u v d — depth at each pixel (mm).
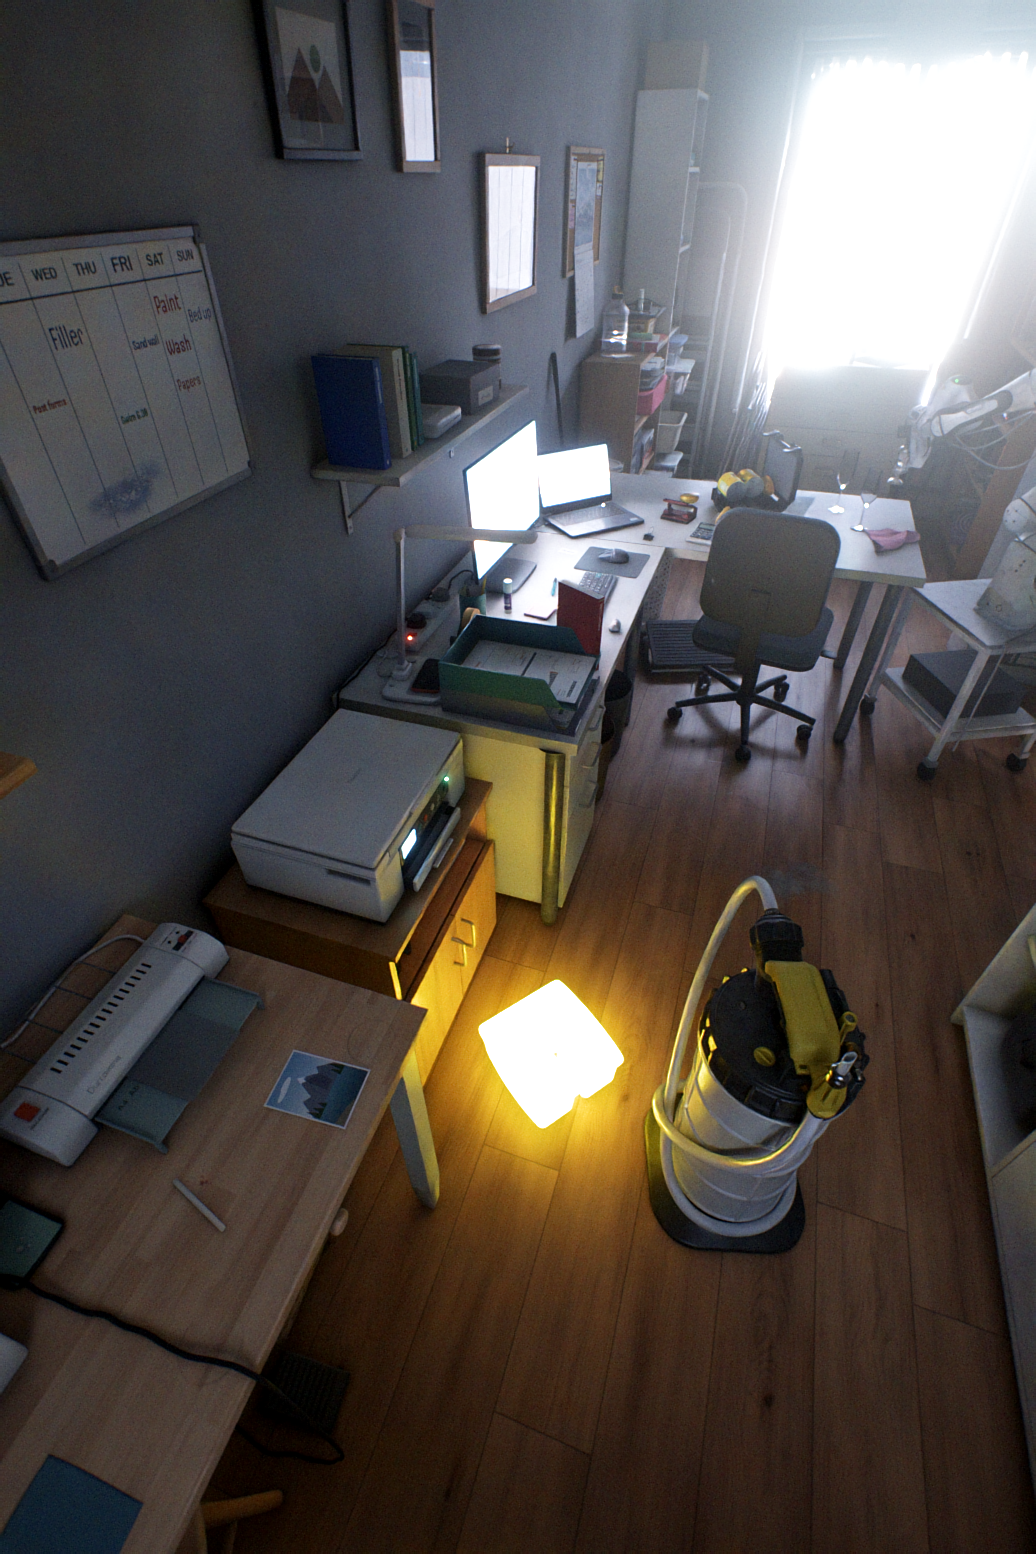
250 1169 936
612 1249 1502
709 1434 1281
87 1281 843
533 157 2286
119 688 1187
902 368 3779
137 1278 845
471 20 1804
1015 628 2331
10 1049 1069
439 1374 1349
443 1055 1836
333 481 1650
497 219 2158
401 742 1559
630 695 2621
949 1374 1341
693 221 4041
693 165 3625
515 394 2049
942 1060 1813
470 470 1874
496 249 2200
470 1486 1233
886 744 2808
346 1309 1427
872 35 3390
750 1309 1421
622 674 2693
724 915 1504
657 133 3342
